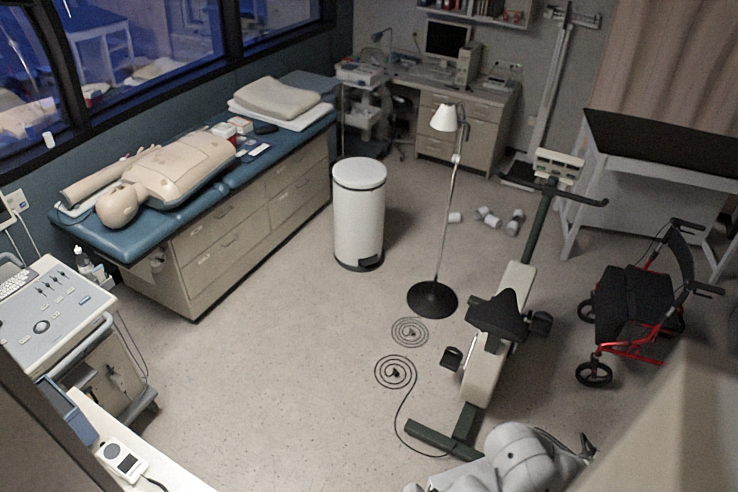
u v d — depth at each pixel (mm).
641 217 3405
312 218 3605
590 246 3505
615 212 3426
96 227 2140
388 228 3555
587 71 3791
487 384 2115
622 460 239
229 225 2670
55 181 2308
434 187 4047
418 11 4163
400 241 3438
